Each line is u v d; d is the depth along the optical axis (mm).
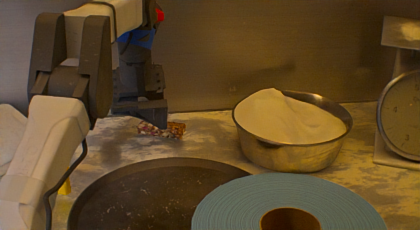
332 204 562
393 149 995
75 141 654
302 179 603
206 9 1086
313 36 1151
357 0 1130
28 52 1063
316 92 1213
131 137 1078
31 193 567
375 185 944
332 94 1222
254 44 1137
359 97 1237
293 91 1111
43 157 597
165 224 838
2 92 1091
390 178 964
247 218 540
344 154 1036
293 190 584
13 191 567
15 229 539
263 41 1137
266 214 549
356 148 1055
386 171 984
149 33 922
